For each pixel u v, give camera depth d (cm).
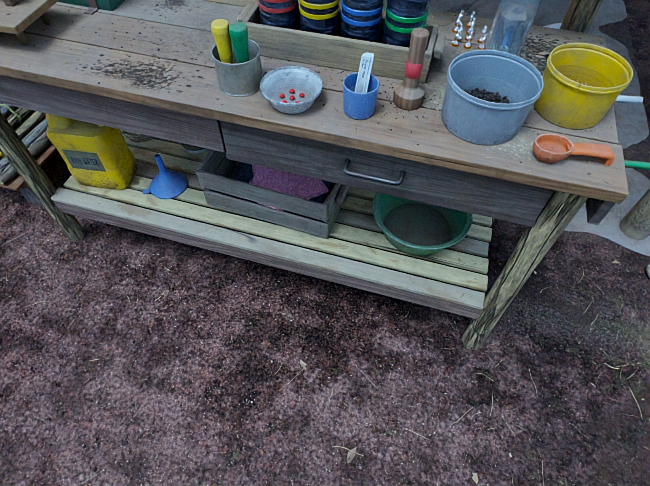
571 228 173.1
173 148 161.8
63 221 156.7
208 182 135.0
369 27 92.6
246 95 92.8
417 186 95.5
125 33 106.8
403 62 93.7
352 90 89.9
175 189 147.4
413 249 129.8
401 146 84.5
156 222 141.7
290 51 98.8
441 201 97.1
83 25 108.7
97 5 112.5
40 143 171.0
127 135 163.7
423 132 87.0
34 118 179.8
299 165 100.9
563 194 85.2
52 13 111.9
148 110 101.0
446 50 103.9
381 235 139.7
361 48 93.7
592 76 91.2
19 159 133.1
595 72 90.4
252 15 99.5
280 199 129.5
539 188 86.6
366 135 86.2
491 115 78.9
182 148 161.9
